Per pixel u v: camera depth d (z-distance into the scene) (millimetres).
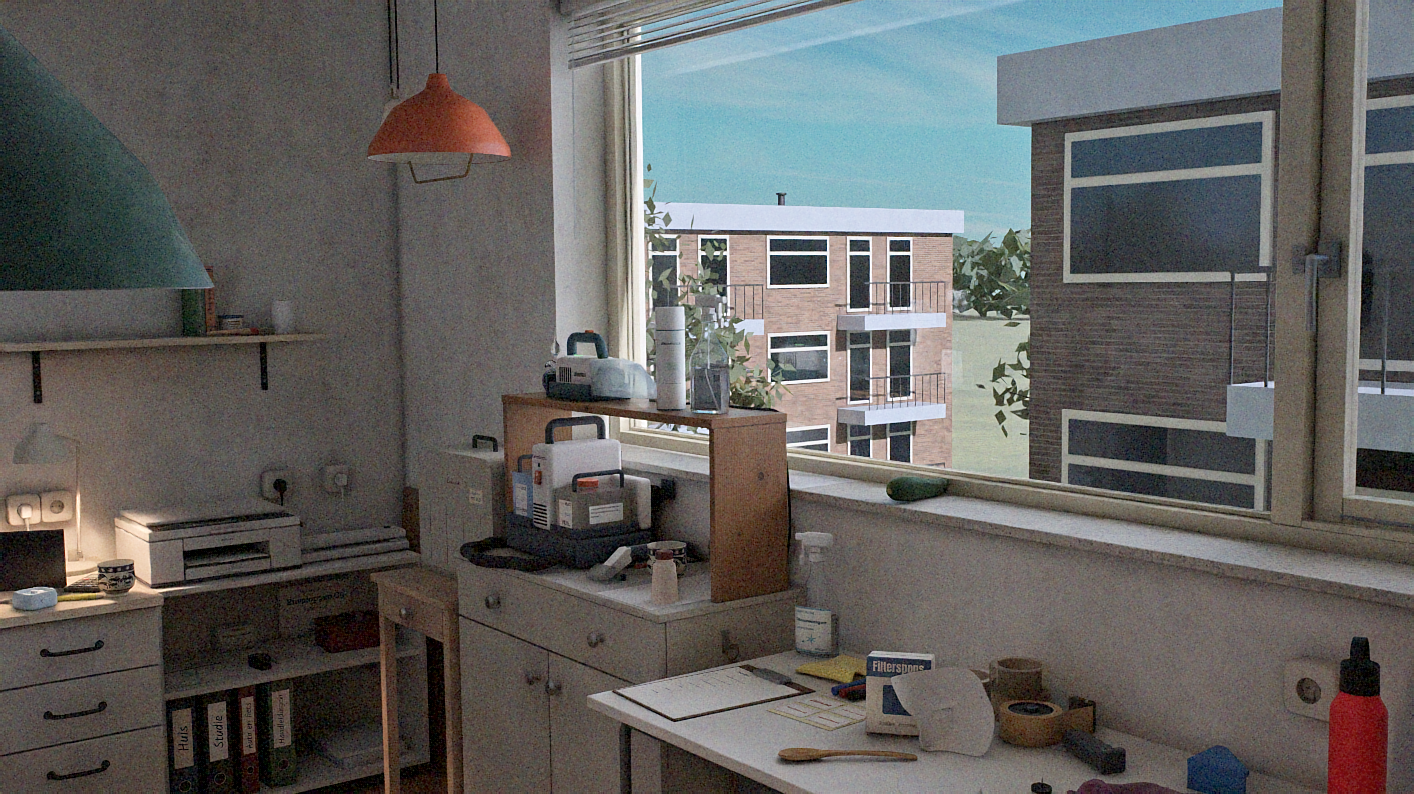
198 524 3956
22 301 3997
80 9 4040
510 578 3360
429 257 4493
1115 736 2376
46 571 3684
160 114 4191
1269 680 2215
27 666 3433
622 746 2616
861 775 2206
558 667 3204
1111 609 2450
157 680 3622
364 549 4285
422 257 4533
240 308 4371
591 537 3313
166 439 4261
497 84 4069
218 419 4352
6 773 3419
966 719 2327
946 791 2132
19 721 3430
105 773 3559
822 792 2135
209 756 3965
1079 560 2499
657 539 3504
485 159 3893
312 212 4490
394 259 4669
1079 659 2513
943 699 2352
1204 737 2316
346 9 4516
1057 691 2557
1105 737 2371
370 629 4327
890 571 2887
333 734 4421
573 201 3899
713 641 2954
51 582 3689
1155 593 2375
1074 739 2278
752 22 3196
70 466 4101
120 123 4125
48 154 771
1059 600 2540
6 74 794
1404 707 2045
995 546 2655
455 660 3614
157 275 803
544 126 3874
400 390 4711
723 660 2973
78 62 4046
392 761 3963
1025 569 2600
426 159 3906
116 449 4176
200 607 4317
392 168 4645
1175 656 2351
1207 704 2308
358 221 4585
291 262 4459
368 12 4561
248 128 4351
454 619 3605
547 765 3273
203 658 4215
